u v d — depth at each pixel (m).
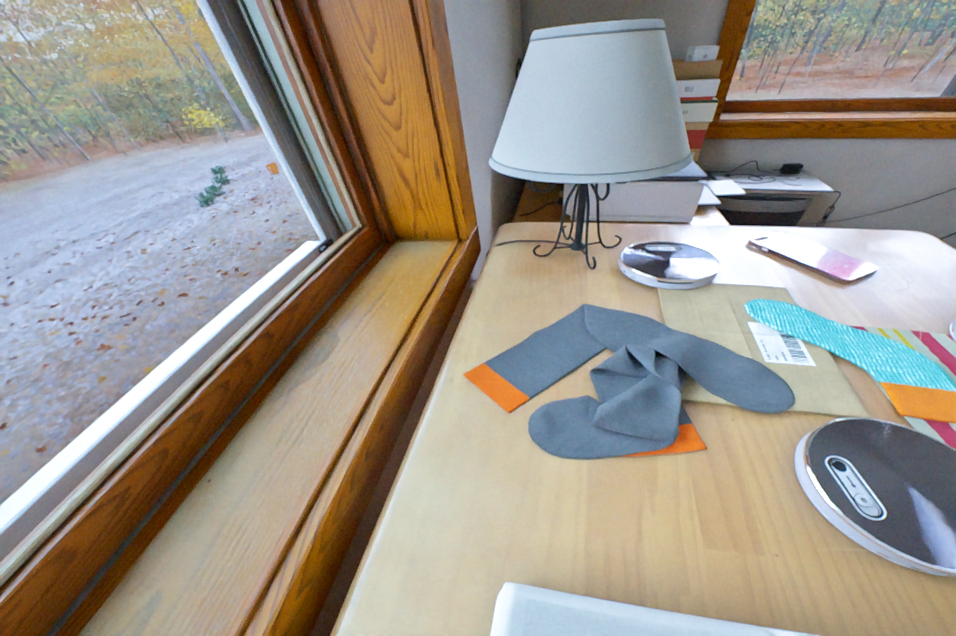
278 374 0.398
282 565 0.241
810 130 1.195
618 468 0.296
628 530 0.255
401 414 0.403
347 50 0.415
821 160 1.278
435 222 0.605
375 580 0.245
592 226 0.669
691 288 0.475
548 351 0.414
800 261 0.496
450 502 0.288
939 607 0.190
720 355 0.374
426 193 0.563
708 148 1.344
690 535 0.246
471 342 0.446
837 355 0.362
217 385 0.337
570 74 0.334
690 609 0.210
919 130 1.109
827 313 0.416
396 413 0.390
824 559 0.221
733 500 0.262
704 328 0.415
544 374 0.388
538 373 0.391
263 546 0.248
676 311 0.445
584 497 0.280
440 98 0.448
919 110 1.163
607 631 0.089
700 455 0.296
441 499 0.291
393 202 0.589
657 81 0.334
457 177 0.537
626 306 0.470
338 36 0.404
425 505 0.288
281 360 0.422
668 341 0.392
